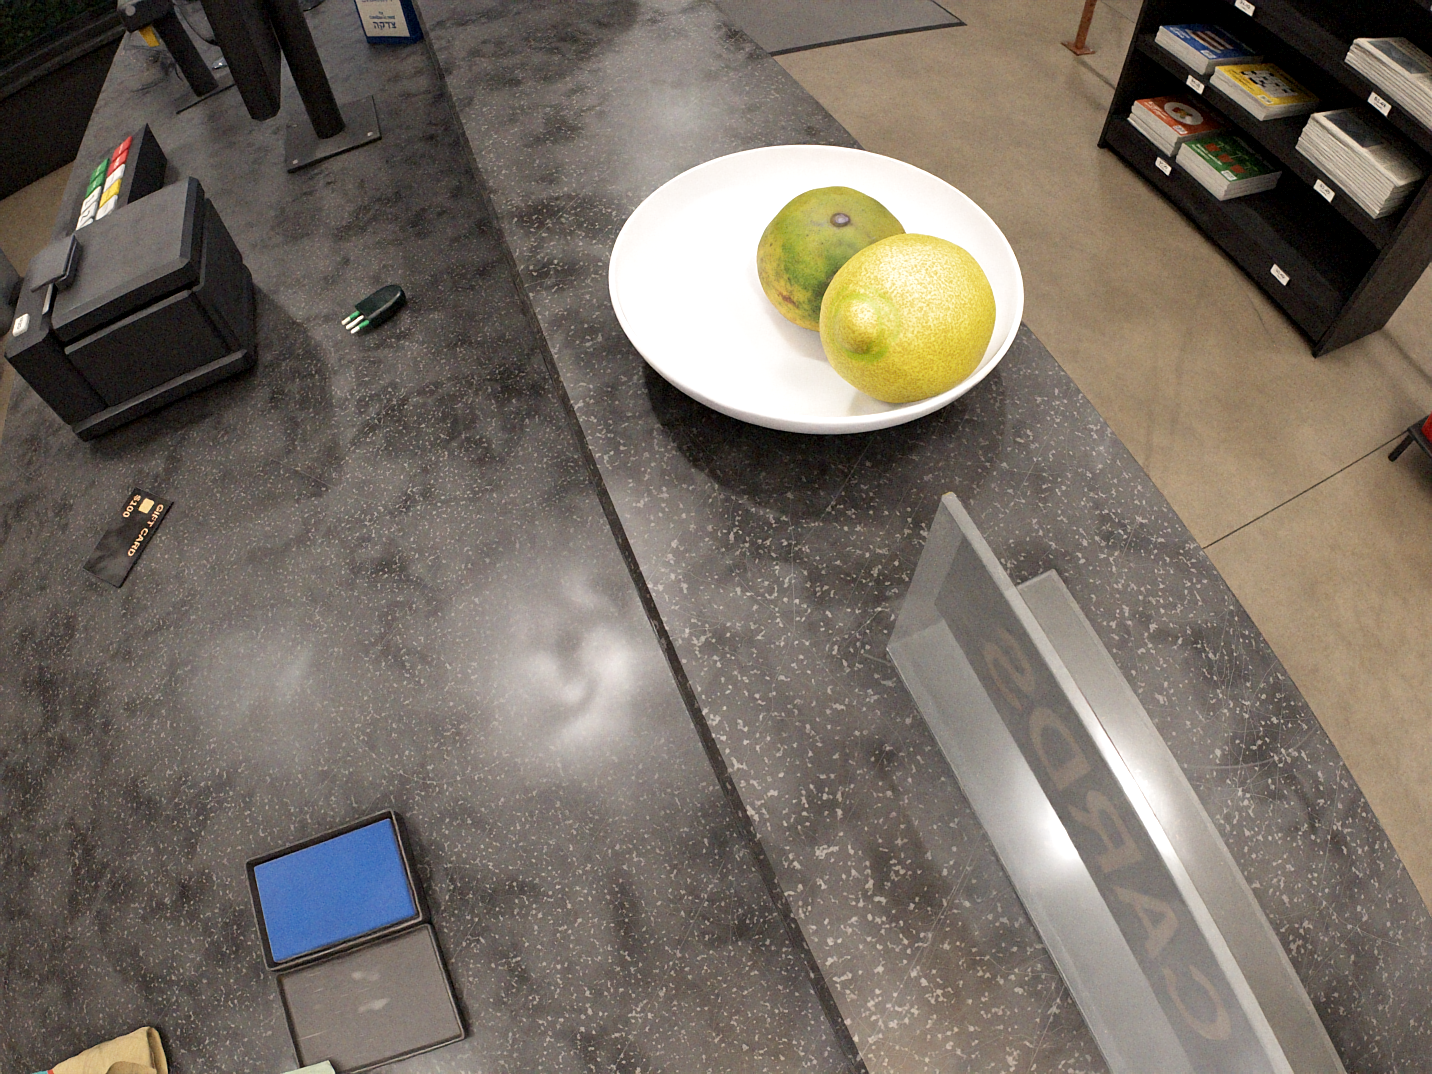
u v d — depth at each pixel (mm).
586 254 472
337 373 657
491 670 519
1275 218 1965
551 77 589
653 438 399
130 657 521
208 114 930
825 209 377
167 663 519
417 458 607
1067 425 401
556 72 593
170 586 552
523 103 569
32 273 561
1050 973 272
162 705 502
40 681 509
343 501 588
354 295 707
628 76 585
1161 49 1916
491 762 487
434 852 458
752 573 361
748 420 353
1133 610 348
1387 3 1440
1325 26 1536
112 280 536
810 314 392
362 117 870
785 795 311
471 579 553
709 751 324
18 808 456
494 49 622
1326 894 277
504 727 499
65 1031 380
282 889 429
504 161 528
